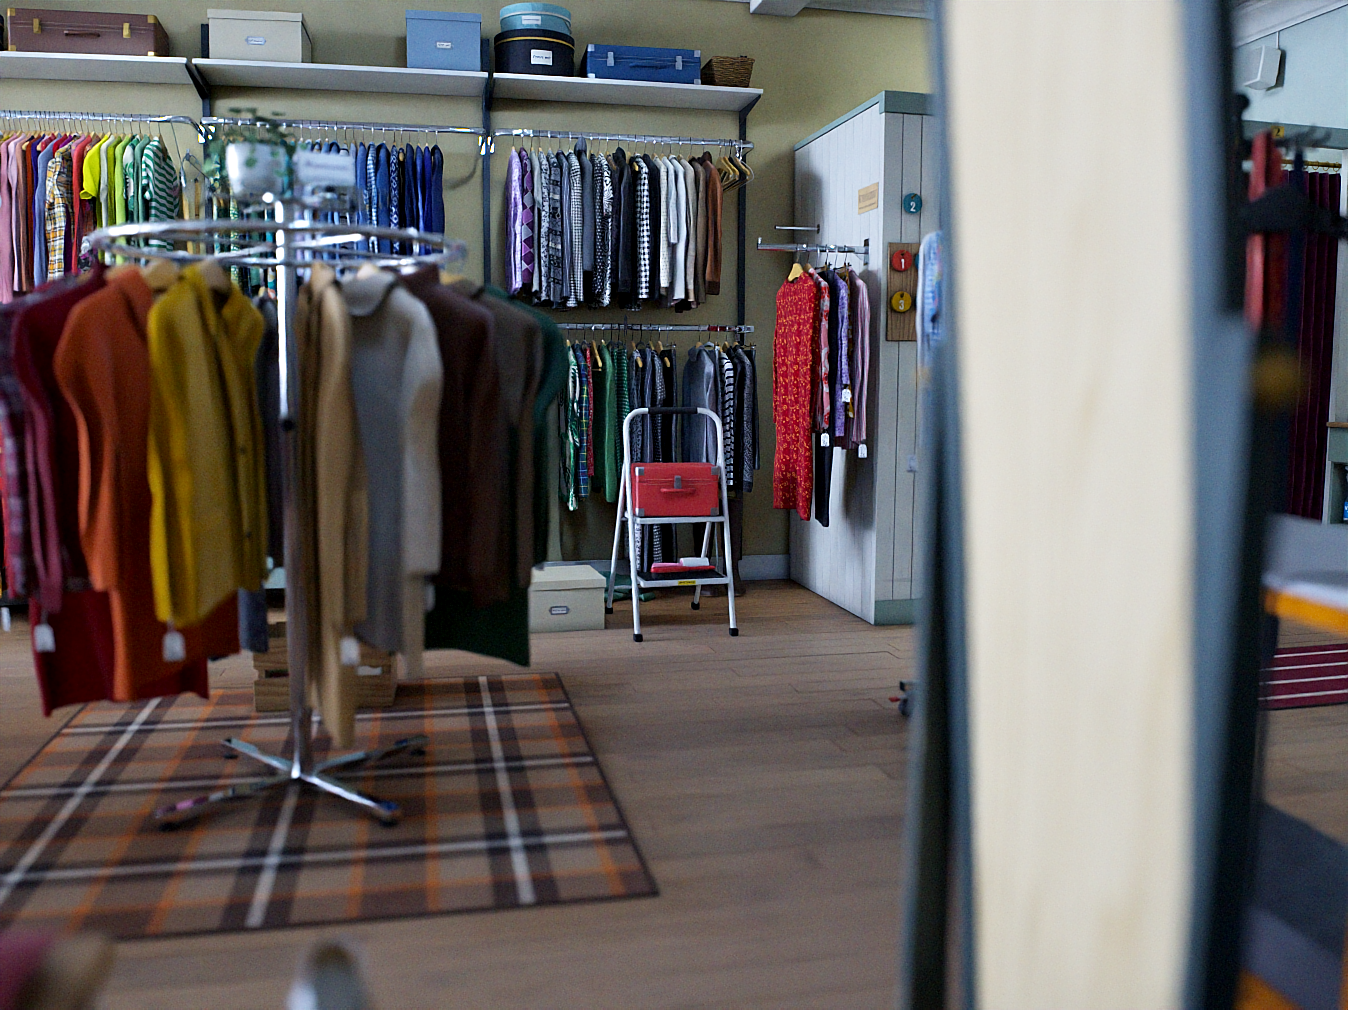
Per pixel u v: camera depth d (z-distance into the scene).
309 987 0.961
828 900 2.174
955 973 1.900
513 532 2.629
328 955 1.069
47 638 2.167
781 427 4.704
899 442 4.538
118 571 2.097
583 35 5.159
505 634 2.655
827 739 3.151
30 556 2.260
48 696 2.436
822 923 2.082
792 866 2.327
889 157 4.402
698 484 4.375
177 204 4.784
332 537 2.122
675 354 4.948
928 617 1.278
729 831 2.507
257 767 2.869
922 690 1.287
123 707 3.366
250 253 2.686
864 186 4.592
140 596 2.217
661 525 5.061
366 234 2.290
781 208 5.454
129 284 2.124
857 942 2.010
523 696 3.537
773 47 5.360
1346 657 4.039
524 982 1.869
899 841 2.453
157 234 2.223
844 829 2.520
